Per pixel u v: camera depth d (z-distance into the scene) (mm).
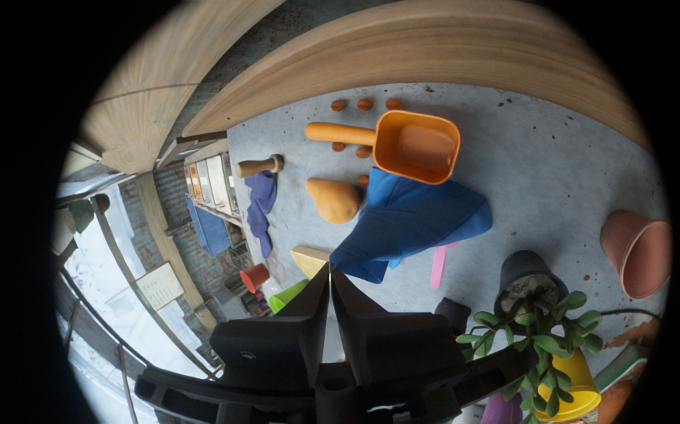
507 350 68
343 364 55
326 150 290
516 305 163
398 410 60
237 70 258
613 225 97
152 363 1481
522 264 171
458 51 85
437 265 280
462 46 76
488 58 80
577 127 98
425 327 50
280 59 108
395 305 370
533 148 143
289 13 124
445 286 291
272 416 51
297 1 102
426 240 146
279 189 398
